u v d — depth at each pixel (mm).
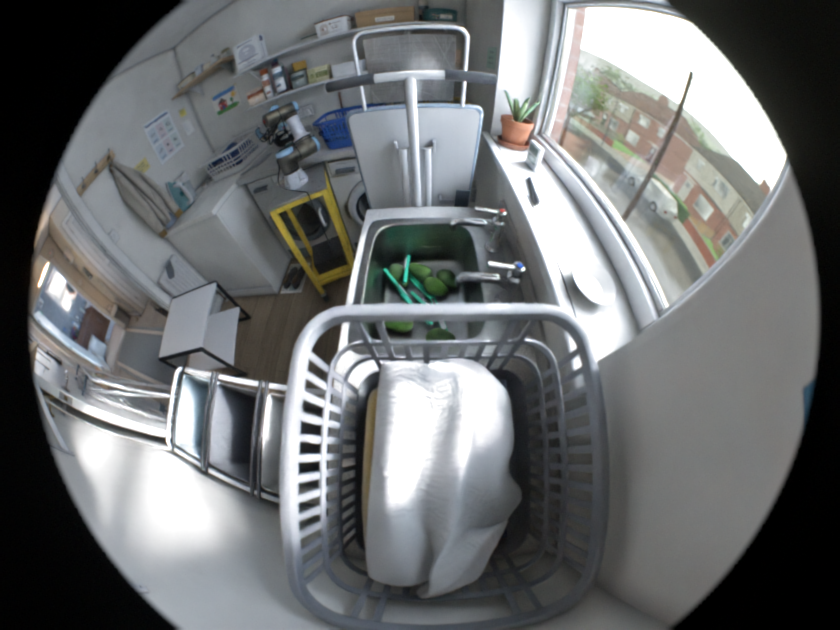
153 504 131
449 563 186
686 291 221
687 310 128
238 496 430
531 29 292
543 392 344
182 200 898
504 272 601
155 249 843
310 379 275
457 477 231
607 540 153
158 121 427
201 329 959
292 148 790
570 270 397
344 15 427
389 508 205
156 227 710
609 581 98
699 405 100
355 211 1389
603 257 416
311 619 90
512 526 322
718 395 79
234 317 1350
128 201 449
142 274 745
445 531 194
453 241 756
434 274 823
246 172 1038
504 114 601
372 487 231
